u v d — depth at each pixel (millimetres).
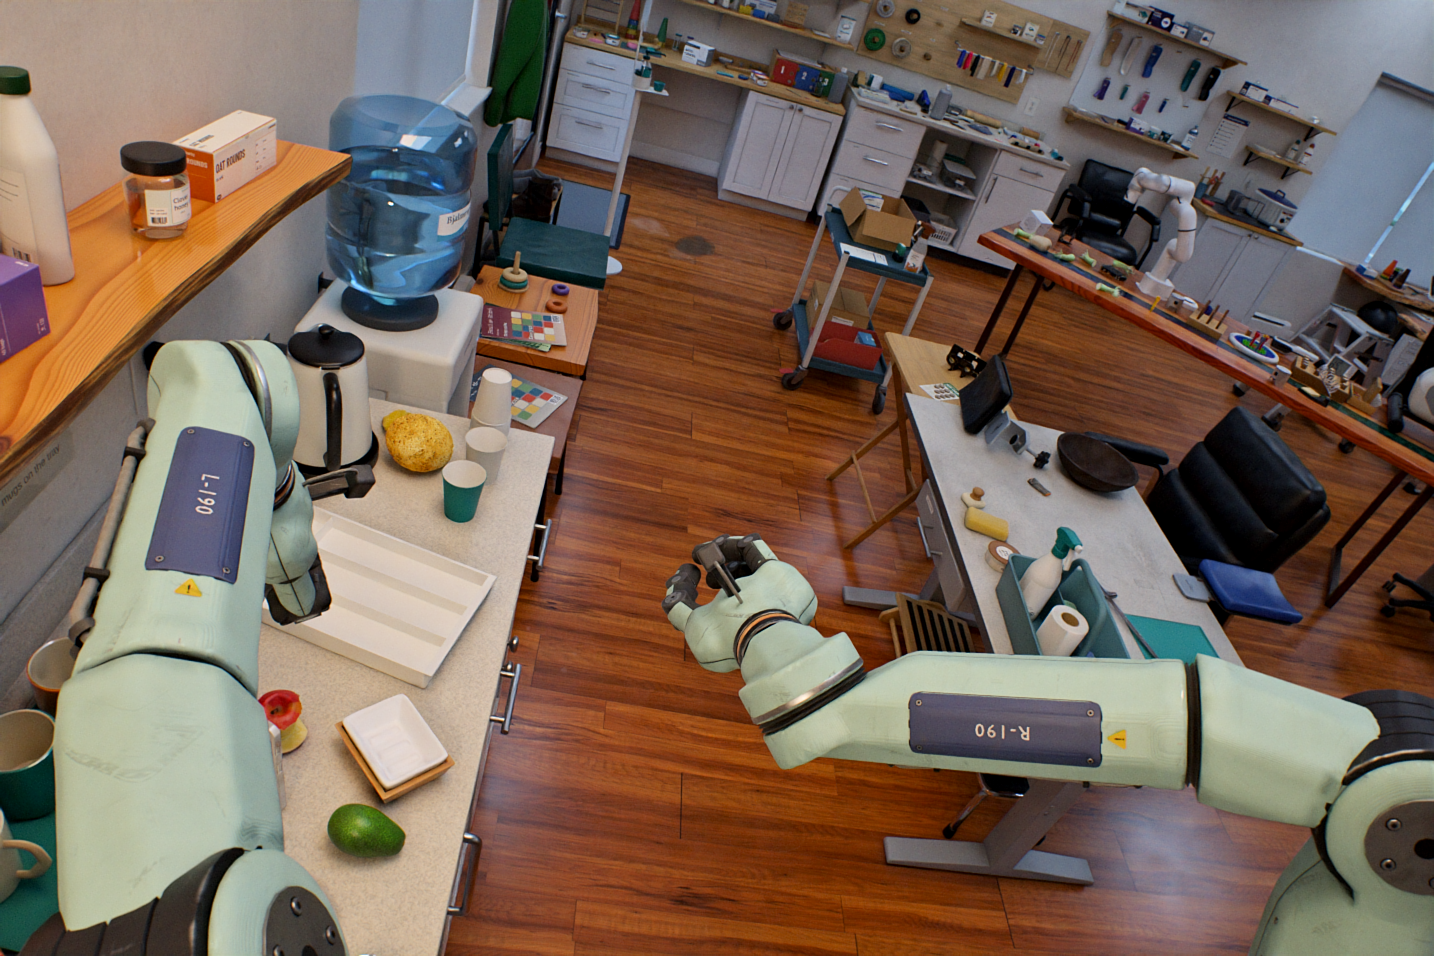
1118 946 2119
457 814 1033
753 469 3407
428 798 1040
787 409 3841
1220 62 5668
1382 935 436
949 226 6099
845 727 559
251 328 1572
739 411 3723
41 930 287
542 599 2586
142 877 288
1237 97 5677
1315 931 462
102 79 943
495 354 2773
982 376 2596
